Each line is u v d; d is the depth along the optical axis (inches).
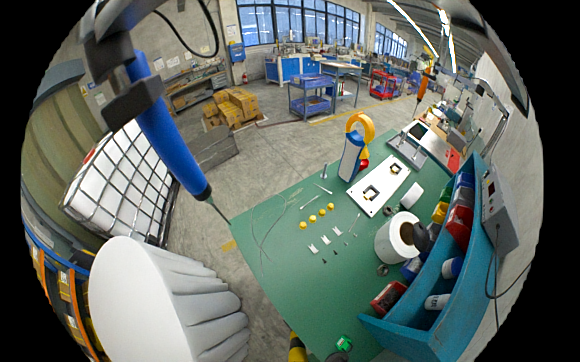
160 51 85.75
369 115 103.04
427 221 16.69
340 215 19.73
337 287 13.95
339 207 20.48
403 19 119.31
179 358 7.72
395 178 21.94
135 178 38.49
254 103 90.35
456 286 3.19
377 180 22.03
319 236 18.25
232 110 91.64
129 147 34.17
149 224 42.08
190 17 72.52
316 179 23.78
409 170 22.79
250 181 68.23
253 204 60.88
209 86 161.07
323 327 10.96
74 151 26.15
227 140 70.90
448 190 17.90
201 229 54.78
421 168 23.61
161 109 4.14
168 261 24.69
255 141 86.26
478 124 19.48
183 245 50.22
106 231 22.35
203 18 82.38
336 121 95.94
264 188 65.34
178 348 9.17
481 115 16.90
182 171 6.37
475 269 2.82
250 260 16.89
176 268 24.89
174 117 138.30
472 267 3.07
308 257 16.72
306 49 126.60
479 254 3.23
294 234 18.71
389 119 100.62
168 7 44.19
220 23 98.18
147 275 17.08
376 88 130.95
